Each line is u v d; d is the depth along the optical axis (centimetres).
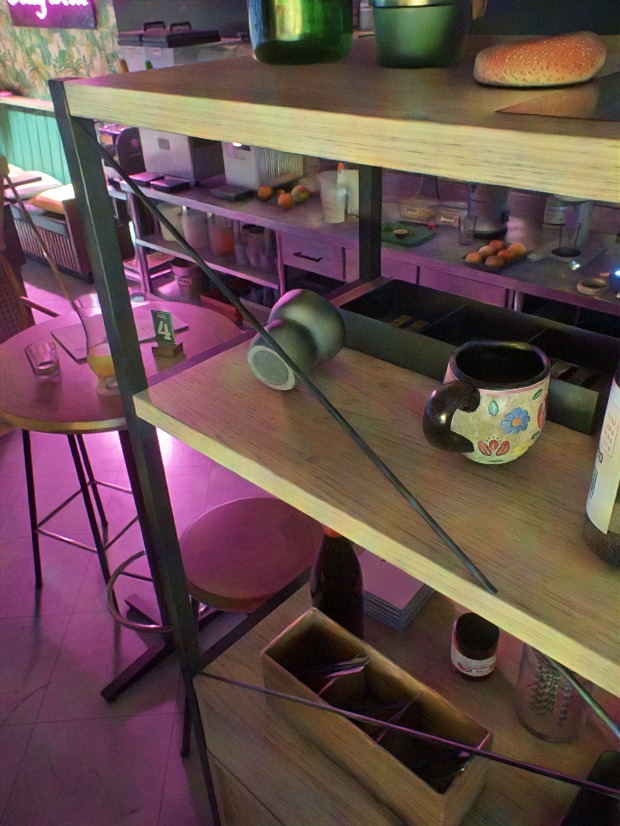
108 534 267.9
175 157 372.5
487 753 61.8
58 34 487.5
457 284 263.0
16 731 199.5
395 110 42.0
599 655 46.5
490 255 261.8
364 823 86.5
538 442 67.1
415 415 72.1
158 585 203.1
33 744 195.9
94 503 284.3
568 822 84.8
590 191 34.0
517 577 52.5
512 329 82.1
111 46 453.1
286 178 360.3
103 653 220.6
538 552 54.6
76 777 187.2
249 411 74.3
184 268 402.3
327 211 325.5
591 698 49.3
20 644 225.4
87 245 70.5
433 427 57.4
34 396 149.6
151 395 78.1
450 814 81.0
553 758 92.4
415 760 92.3
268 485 66.3
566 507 58.9
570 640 47.6
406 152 40.1
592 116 36.5
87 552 260.0
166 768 187.9
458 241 281.3
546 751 93.2
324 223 310.1
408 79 53.0
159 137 374.7
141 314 183.3
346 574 97.8
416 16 55.9
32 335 176.0
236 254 377.4
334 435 69.7
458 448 59.7
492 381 66.8
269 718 98.9
